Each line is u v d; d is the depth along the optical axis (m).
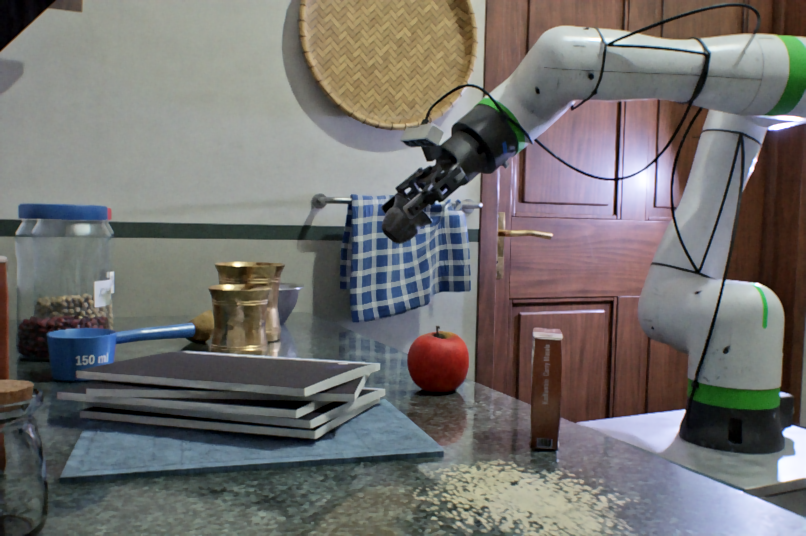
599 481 0.519
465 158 1.147
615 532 0.433
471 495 0.486
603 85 1.080
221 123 1.426
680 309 1.224
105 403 0.636
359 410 0.666
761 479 1.006
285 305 1.249
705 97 1.125
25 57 1.289
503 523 0.442
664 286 1.318
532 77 1.102
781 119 1.234
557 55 1.050
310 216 1.506
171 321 1.290
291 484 0.500
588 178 1.900
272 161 1.469
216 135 1.423
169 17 1.377
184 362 0.682
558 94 1.094
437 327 0.803
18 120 1.291
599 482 0.517
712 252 1.308
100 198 1.350
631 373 1.990
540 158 1.840
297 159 1.488
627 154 1.939
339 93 1.507
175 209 1.402
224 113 1.427
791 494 1.012
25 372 0.842
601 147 1.910
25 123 1.295
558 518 0.452
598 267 1.925
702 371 1.162
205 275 1.432
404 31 1.555
